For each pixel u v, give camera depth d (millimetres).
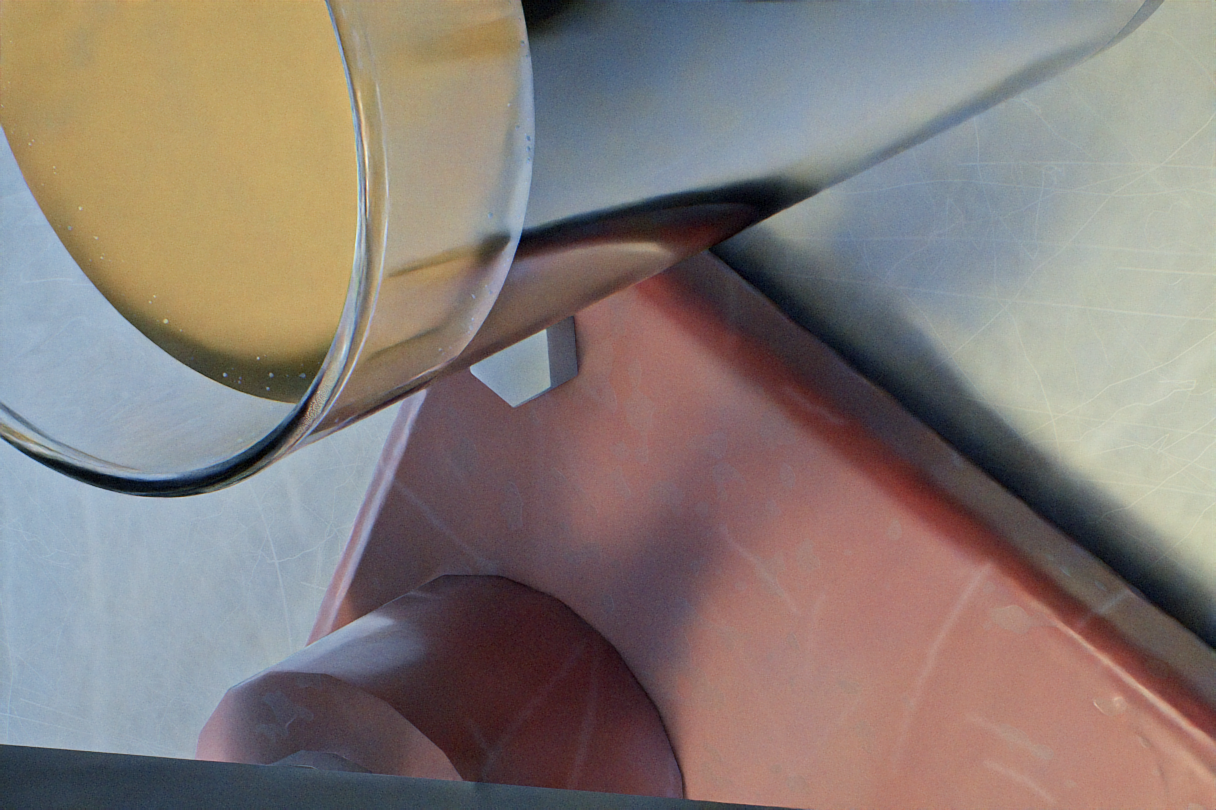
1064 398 323
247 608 421
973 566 318
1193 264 307
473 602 354
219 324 224
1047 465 328
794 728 342
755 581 337
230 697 348
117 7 217
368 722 334
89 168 226
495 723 336
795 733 342
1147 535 323
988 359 327
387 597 376
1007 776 326
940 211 323
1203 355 310
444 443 358
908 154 322
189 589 427
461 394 353
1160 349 313
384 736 334
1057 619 315
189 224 222
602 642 354
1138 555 325
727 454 332
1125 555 326
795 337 333
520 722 338
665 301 331
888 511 322
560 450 347
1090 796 320
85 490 433
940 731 329
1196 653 317
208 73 214
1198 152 301
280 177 214
